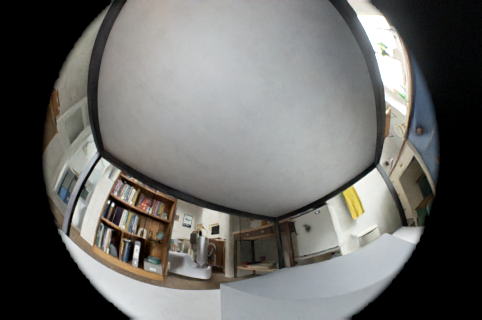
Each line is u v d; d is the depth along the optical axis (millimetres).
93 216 470
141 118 330
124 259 428
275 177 592
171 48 194
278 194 740
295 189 706
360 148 458
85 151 1151
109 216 590
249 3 122
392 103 428
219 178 586
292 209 1017
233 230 1888
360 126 360
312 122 366
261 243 1755
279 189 689
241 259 1551
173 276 785
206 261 1258
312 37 173
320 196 857
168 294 183
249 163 509
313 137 413
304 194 780
